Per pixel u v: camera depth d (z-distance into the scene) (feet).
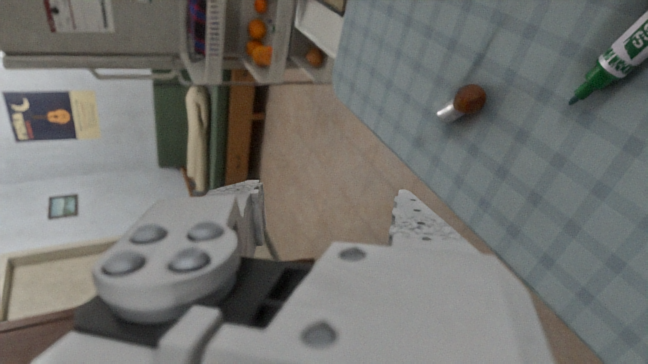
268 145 10.775
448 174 1.142
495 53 0.950
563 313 0.874
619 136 0.729
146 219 0.245
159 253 0.200
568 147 0.820
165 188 12.602
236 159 11.064
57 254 10.012
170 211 0.256
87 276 9.906
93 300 0.206
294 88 8.777
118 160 12.593
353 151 6.886
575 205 0.822
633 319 0.743
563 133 0.826
